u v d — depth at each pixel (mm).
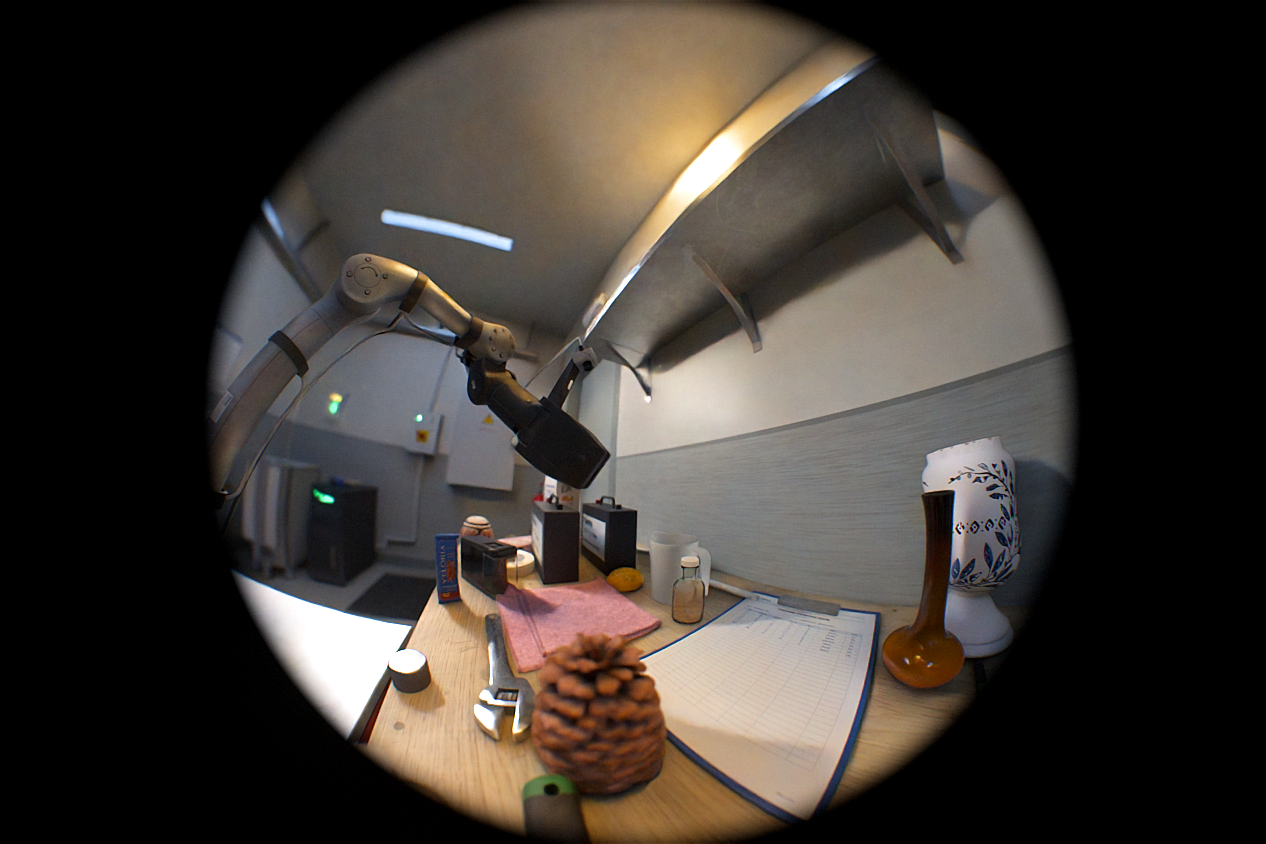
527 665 144
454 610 203
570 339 2593
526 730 67
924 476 153
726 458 522
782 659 147
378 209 737
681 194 949
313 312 85
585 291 2133
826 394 346
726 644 195
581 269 1851
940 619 60
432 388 1853
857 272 290
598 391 1676
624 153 885
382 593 812
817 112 111
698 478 585
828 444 331
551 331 2777
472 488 1912
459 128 504
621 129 732
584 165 948
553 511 408
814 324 374
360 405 1346
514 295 2092
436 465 1749
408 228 1024
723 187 282
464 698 80
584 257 1720
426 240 1202
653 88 492
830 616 197
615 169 991
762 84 375
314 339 90
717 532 495
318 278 742
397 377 1631
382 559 1174
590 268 1846
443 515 1676
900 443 226
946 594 66
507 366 2385
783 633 193
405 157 507
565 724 58
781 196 273
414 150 497
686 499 605
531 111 549
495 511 1988
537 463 265
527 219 1289
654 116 654
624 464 932
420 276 190
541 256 1662
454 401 1976
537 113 569
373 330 1479
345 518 809
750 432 479
